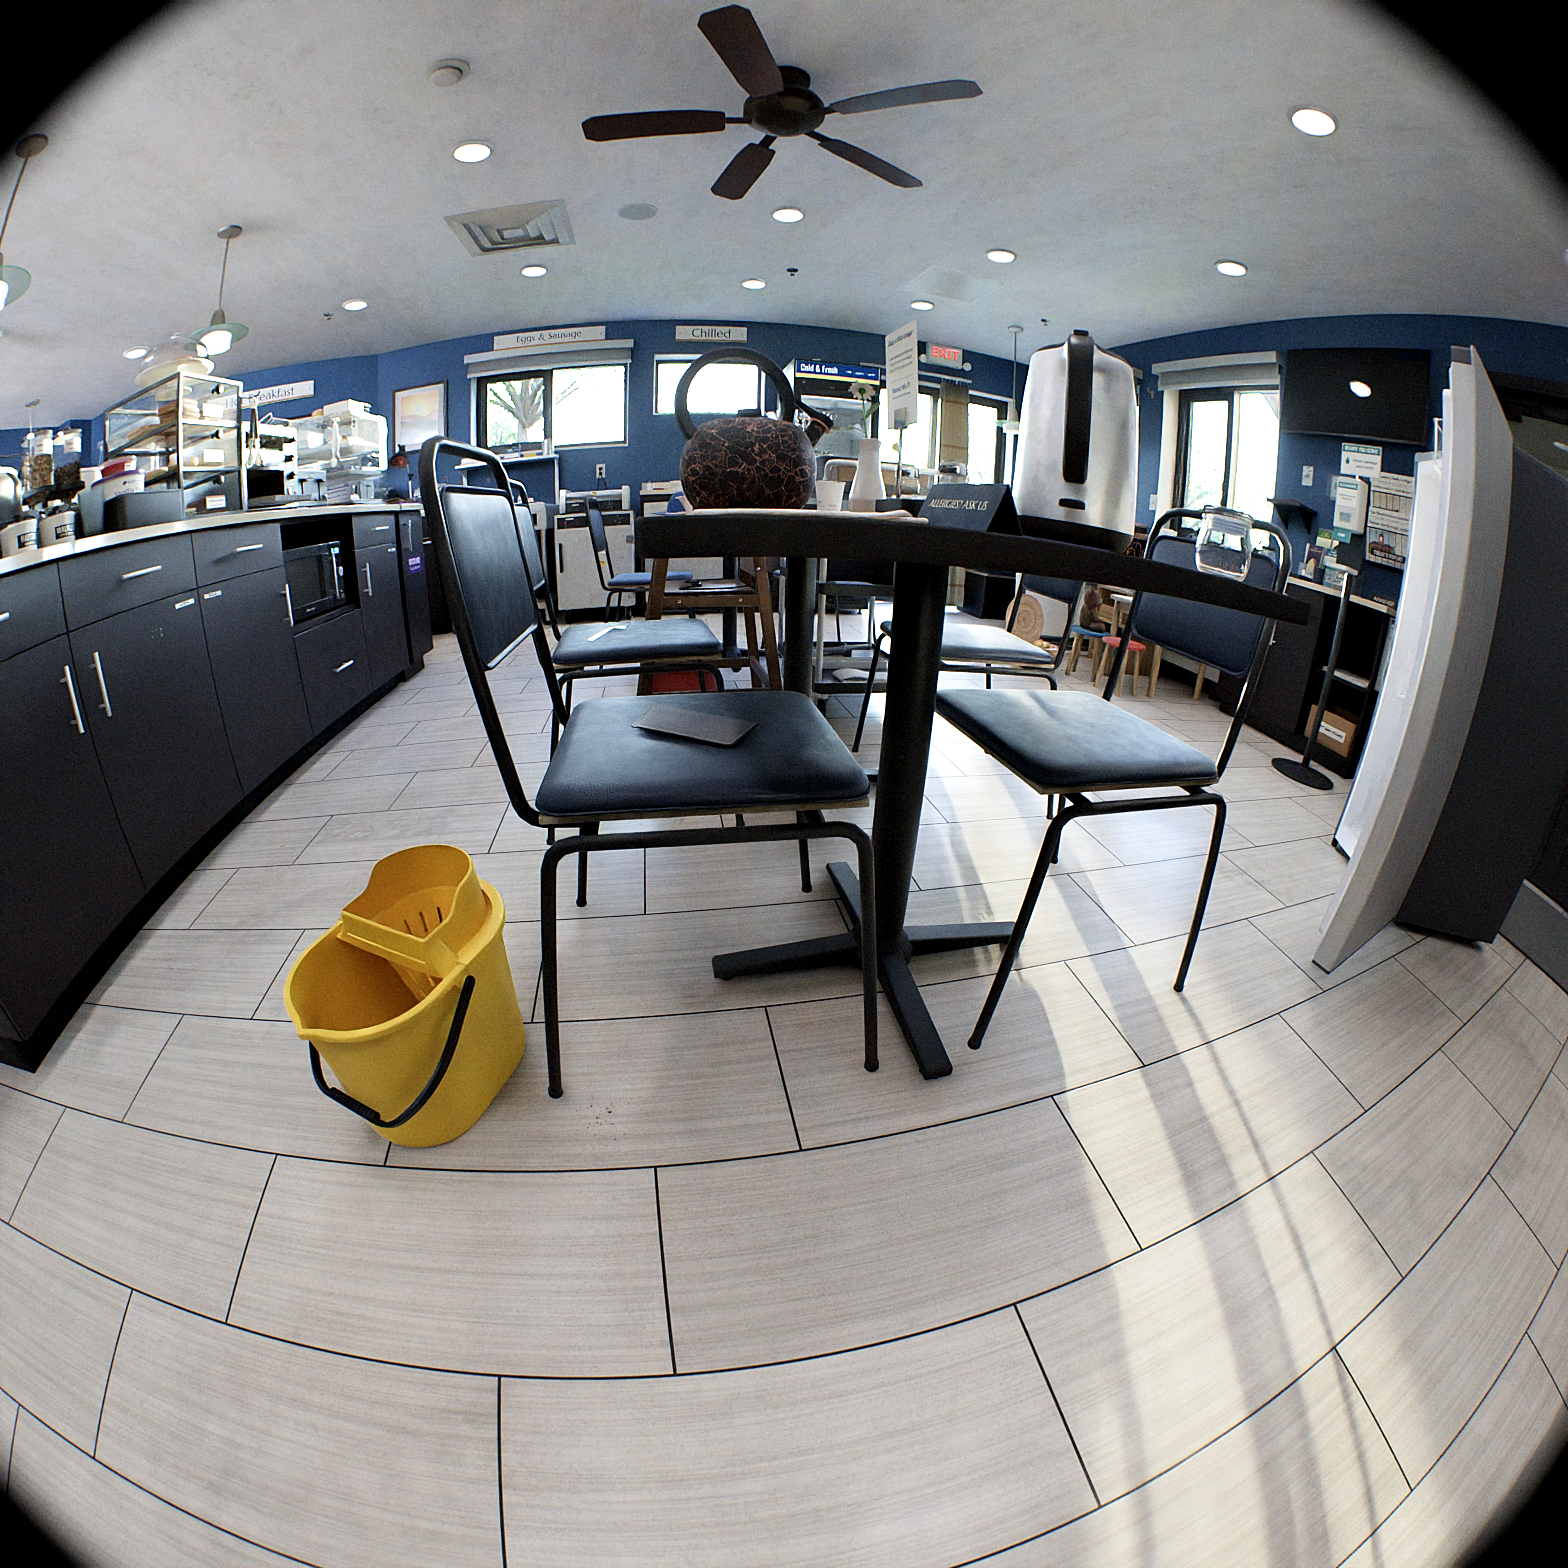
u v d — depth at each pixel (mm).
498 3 466
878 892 1030
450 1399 409
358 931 711
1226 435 2797
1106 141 1063
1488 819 880
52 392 1294
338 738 2171
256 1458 249
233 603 1322
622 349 3867
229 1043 792
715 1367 495
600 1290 569
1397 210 579
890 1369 492
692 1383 476
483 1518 292
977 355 4301
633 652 1360
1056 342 3604
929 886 1352
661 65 917
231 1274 447
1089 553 456
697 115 1078
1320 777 2055
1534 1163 415
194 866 1261
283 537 1964
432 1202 636
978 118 1135
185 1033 782
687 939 1173
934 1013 1005
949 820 1635
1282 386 2128
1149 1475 316
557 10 561
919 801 954
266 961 997
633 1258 612
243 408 2879
